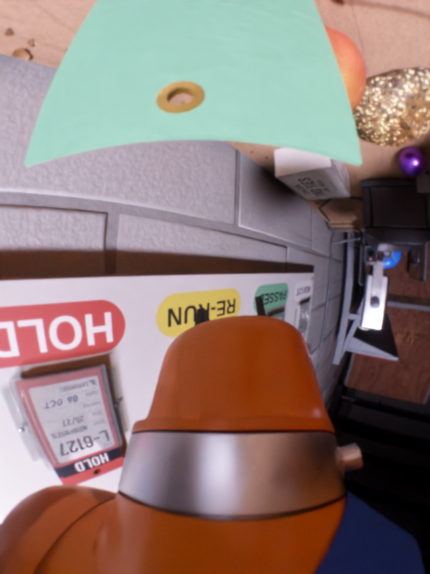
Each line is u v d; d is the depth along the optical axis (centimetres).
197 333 8.7
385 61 7.2
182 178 24.5
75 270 16.6
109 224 18.8
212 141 27.3
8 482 8.1
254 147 27.2
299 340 8.1
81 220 16.4
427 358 147.9
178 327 24.4
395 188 25.2
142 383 21.0
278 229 44.4
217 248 30.5
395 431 392.3
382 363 189.0
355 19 5.0
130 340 19.8
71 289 15.1
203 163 26.6
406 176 23.7
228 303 30.8
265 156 29.7
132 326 19.9
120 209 19.4
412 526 150.3
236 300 32.2
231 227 32.6
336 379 203.2
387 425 416.4
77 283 15.5
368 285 55.0
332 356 131.5
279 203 44.1
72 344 15.2
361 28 5.5
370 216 29.4
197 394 6.1
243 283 33.1
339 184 25.8
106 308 17.7
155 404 6.8
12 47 5.1
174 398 6.4
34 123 10.7
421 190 21.6
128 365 19.6
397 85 7.8
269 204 40.8
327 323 96.1
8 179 10.5
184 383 6.7
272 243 42.6
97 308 17.0
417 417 335.8
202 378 6.6
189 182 25.4
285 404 5.3
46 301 13.4
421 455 307.2
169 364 8.2
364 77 6.8
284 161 26.1
